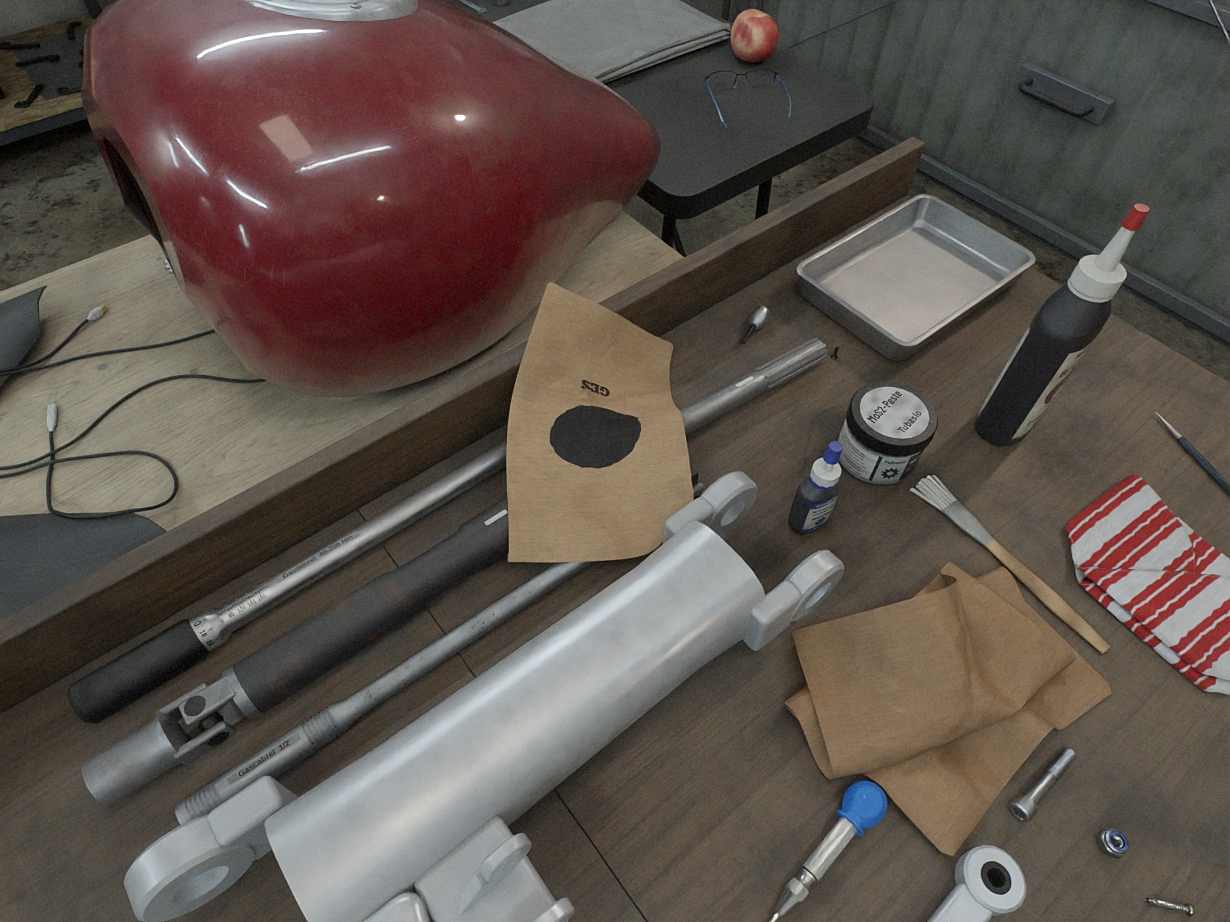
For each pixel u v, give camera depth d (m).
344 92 0.647
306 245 0.650
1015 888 0.476
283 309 0.683
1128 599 0.601
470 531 0.608
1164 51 1.833
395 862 0.430
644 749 0.546
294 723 0.556
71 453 0.840
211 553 0.589
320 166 0.635
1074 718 0.557
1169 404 0.743
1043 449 0.709
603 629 0.510
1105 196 2.107
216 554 0.593
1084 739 0.551
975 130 2.306
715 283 0.798
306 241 0.649
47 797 0.525
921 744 0.524
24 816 0.518
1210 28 1.746
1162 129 1.920
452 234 0.718
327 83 0.643
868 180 0.863
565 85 0.847
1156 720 0.559
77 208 2.380
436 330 0.782
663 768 0.538
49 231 2.310
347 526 0.657
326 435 0.856
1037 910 0.486
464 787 0.451
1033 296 0.836
